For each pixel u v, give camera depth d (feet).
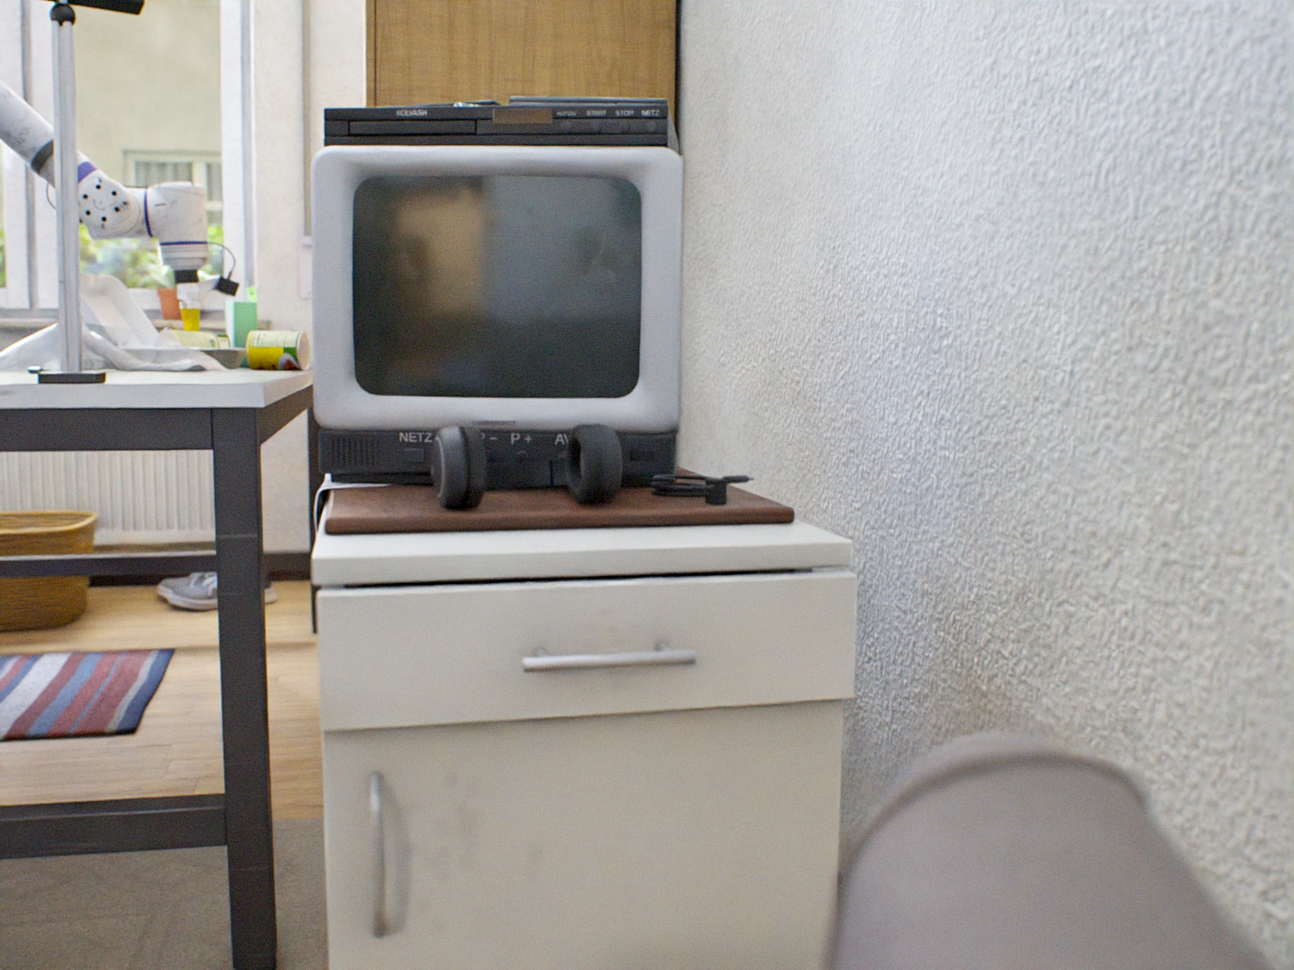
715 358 6.936
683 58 7.501
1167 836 1.207
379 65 7.109
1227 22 2.774
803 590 3.166
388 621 2.916
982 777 1.240
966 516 4.071
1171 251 3.000
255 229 12.391
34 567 9.833
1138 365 3.142
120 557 9.980
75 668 9.093
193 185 7.909
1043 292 3.581
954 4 4.073
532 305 3.968
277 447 12.676
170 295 12.217
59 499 11.936
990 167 3.868
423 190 3.948
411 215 3.955
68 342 4.283
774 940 3.336
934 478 4.296
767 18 5.949
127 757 7.168
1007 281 3.782
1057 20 3.468
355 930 3.050
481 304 3.971
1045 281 3.569
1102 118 3.269
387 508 3.447
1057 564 3.533
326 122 4.006
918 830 1.198
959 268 4.086
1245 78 2.723
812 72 5.373
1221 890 2.845
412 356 4.004
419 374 4.012
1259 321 2.703
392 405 3.987
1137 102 3.116
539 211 3.941
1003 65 3.771
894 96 4.553
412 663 2.940
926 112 4.298
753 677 3.158
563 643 3.026
